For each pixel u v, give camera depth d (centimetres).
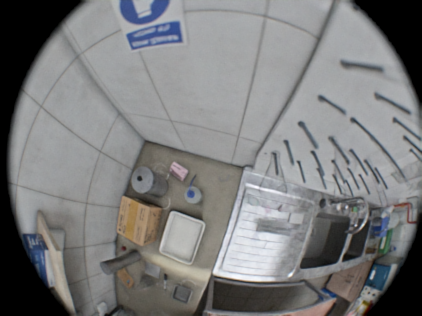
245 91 28.3
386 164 19.3
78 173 35.5
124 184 72.2
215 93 31.6
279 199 74.2
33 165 10.5
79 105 27.9
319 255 83.5
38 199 12.1
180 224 67.8
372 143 18.9
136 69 26.5
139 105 44.4
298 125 29.2
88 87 28.6
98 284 34.6
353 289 44.0
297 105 24.3
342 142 26.8
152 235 62.0
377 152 19.6
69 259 20.6
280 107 29.0
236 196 74.6
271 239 67.8
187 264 63.4
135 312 44.0
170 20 13.0
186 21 13.6
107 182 56.5
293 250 64.8
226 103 34.2
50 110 14.3
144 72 27.7
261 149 48.9
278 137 38.1
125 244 65.0
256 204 71.6
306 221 69.6
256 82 24.8
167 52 21.2
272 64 19.2
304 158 43.5
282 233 65.3
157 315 46.4
